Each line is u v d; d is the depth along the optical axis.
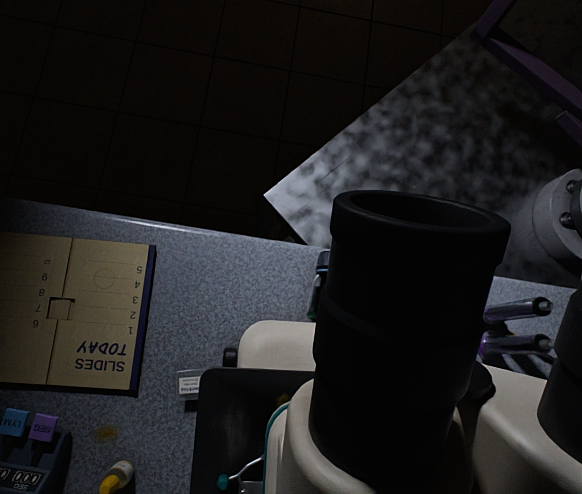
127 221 0.546
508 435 0.111
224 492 0.323
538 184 0.742
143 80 1.580
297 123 1.605
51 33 1.583
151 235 0.545
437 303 0.075
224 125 1.574
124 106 1.551
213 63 1.624
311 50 1.679
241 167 1.546
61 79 1.549
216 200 1.510
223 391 0.338
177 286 0.534
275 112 1.606
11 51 1.552
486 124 0.757
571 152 0.763
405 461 0.088
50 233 0.533
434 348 0.077
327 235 0.684
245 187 1.531
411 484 0.091
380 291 0.077
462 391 0.086
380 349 0.079
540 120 0.770
